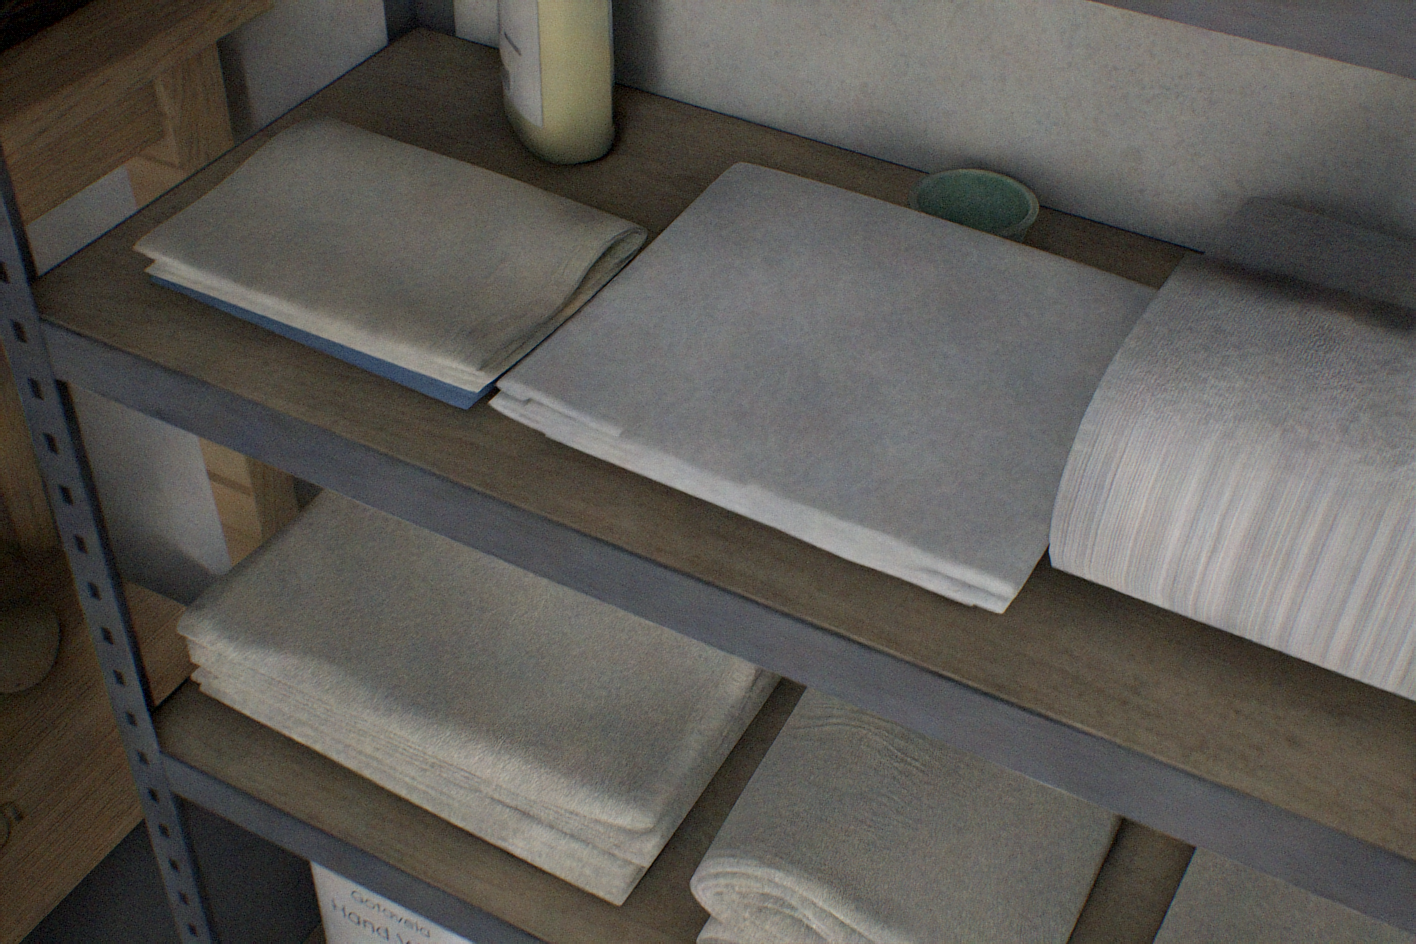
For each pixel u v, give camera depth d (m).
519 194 0.984
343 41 1.282
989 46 1.029
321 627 1.151
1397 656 0.702
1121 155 1.028
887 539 0.776
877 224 0.946
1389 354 0.716
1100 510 0.732
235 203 0.982
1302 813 0.715
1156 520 0.722
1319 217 0.902
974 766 1.071
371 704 1.105
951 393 0.851
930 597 0.805
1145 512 0.723
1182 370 0.720
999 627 0.792
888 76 1.074
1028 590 0.810
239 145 1.100
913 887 0.996
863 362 0.868
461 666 1.128
